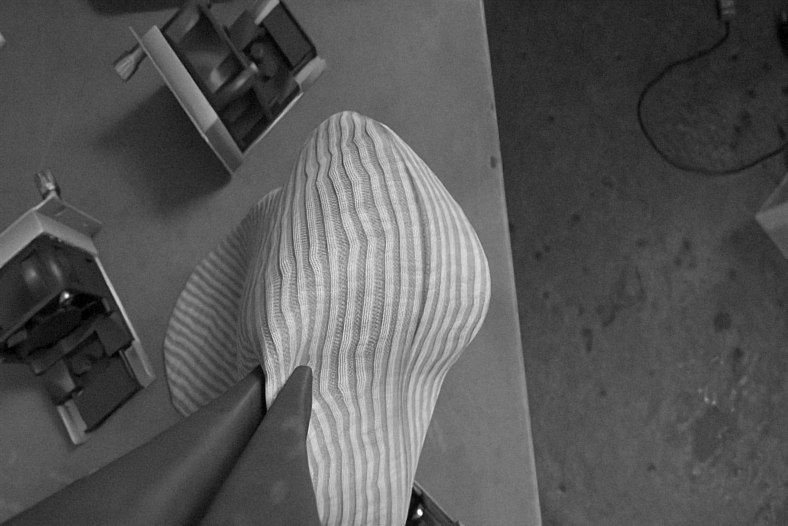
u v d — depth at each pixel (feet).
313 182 0.425
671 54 3.504
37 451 0.786
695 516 3.193
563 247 3.353
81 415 0.771
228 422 0.273
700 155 3.433
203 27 0.716
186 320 0.797
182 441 0.241
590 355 3.285
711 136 3.449
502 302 0.822
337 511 0.446
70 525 0.174
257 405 0.325
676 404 3.261
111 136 0.839
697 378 3.280
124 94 0.847
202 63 0.711
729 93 3.481
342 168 0.414
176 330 0.795
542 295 3.320
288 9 0.833
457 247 0.427
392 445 0.461
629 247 3.361
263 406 0.340
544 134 3.431
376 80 0.857
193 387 0.786
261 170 0.837
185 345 0.793
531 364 3.271
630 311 3.316
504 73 3.470
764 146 3.448
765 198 3.410
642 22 3.524
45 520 0.176
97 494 0.193
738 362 3.296
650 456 3.226
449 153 0.846
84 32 0.856
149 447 0.233
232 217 0.829
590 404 3.251
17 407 0.792
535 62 3.481
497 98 3.451
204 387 0.786
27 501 0.778
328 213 0.386
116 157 0.836
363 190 0.397
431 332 0.424
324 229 0.378
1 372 0.797
